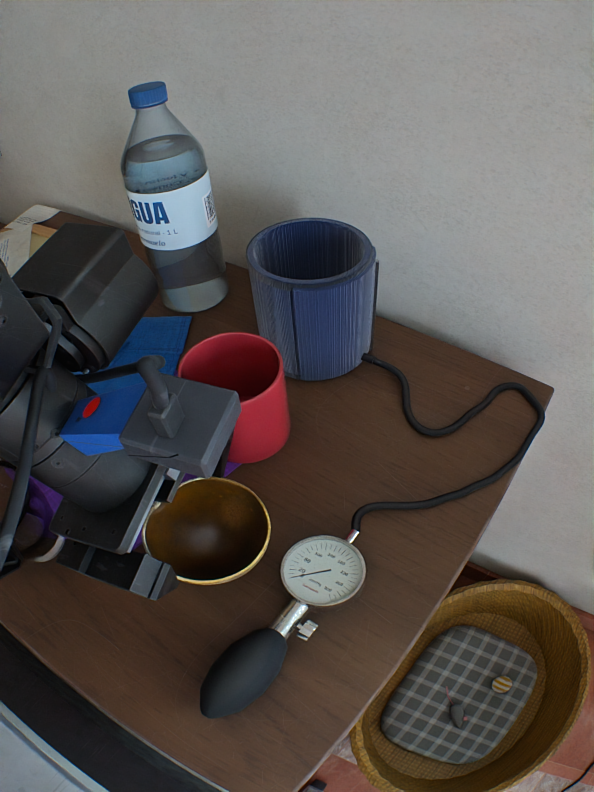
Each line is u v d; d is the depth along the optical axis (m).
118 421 0.205
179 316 0.588
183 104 0.508
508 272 0.472
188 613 0.384
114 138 0.611
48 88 0.585
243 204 0.595
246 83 0.447
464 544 0.414
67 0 0.430
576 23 0.249
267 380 0.481
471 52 0.316
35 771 0.278
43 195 0.827
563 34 0.263
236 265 0.650
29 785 0.267
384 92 0.387
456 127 0.381
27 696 0.641
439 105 0.372
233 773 0.296
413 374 0.529
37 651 0.356
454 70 0.337
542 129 0.339
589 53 0.264
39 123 0.662
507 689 0.826
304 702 0.336
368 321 0.496
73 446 0.245
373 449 0.476
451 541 0.416
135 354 0.556
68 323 0.242
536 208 0.401
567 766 0.755
